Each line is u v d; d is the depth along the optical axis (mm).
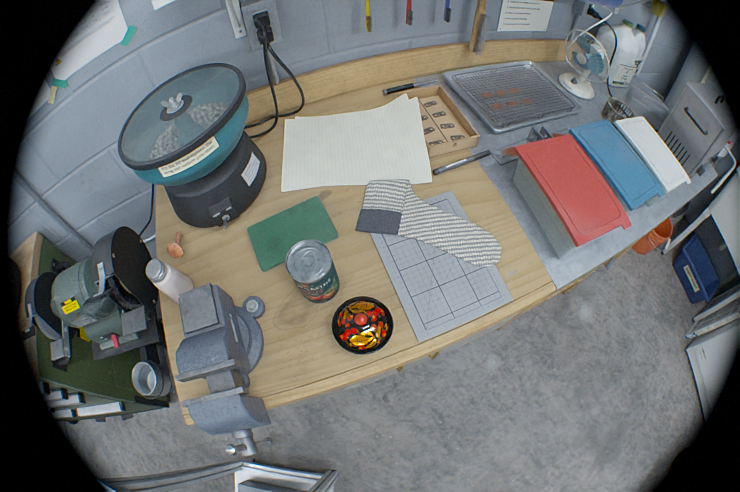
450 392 1295
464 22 734
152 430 1154
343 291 569
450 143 678
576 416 1191
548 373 1304
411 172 677
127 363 943
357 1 602
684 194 668
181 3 434
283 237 608
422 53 770
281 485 978
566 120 772
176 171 448
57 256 704
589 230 503
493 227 621
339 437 1211
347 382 499
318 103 791
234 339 460
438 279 573
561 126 759
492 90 812
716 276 1266
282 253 593
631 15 780
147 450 1094
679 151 657
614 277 1503
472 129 700
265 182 679
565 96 793
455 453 1165
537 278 572
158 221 642
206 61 584
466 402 1271
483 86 819
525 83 810
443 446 1183
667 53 1026
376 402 1283
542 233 614
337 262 594
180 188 550
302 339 531
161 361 741
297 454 1168
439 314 544
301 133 740
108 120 555
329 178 676
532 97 806
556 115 743
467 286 565
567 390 1257
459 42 787
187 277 560
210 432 370
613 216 518
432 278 574
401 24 694
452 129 735
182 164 444
